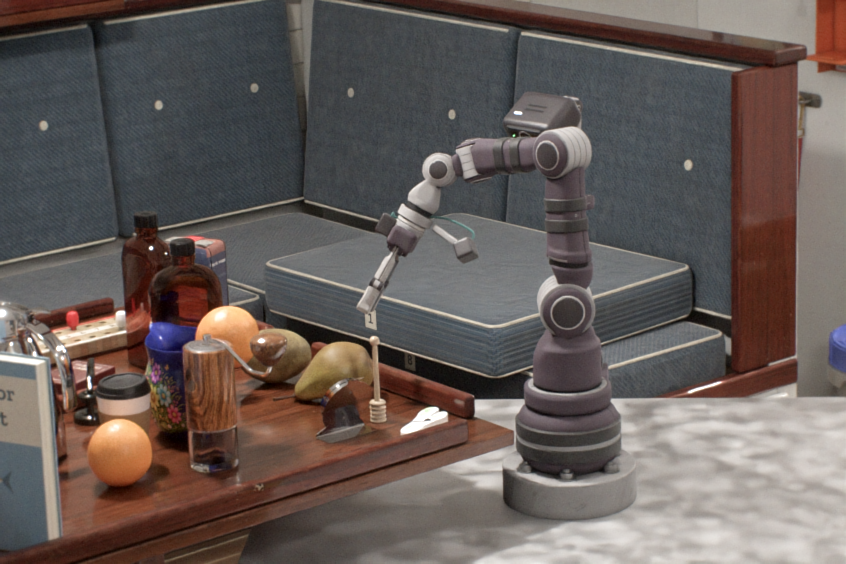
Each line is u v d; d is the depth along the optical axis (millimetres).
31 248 5005
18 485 2717
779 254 4422
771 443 3346
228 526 2826
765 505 3124
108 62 5089
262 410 3188
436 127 5018
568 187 3056
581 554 2987
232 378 2956
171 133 5191
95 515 2845
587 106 4669
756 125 4321
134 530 2747
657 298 4414
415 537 3058
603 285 4360
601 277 4410
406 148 5098
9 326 2977
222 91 5263
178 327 3124
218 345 2948
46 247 5027
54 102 5015
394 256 3170
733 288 4384
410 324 4319
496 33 4858
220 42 5251
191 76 5212
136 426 2921
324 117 5306
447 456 3019
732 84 4289
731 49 4380
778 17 5270
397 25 5091
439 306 4280
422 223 3169
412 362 4482
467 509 3145
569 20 4699
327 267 4549
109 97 5099
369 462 2944
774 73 4325
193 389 2945
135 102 5132
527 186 4817
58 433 3022
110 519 2831
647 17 5580
